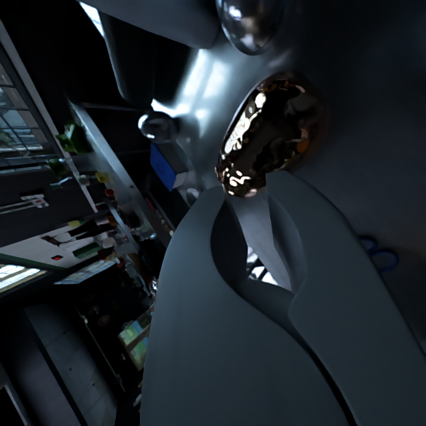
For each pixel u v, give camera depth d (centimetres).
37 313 496.9
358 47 11.5
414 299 15.8
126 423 504.6
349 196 15.8
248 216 27.4
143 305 815.8
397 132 11.9
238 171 14.0
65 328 592.0
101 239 355.6
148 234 95.8
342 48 12.0
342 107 13.4
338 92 13.2
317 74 13.6
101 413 503.4
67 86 98.2
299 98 9.5
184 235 6.7
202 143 27.4
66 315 653.2
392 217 14.2
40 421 309.3
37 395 319.8
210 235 6.1
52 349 466.7
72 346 567.2
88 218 246.2
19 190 138.7
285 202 6.2
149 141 180.6
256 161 12.3
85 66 95.2
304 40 13.2
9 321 340.2
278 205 6.4
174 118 29.8
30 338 345.0
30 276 333.7
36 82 89.0
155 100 31.5
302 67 14.1
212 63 19.8
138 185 249.4
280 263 26.9
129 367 694.3
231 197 28.3
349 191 15.6
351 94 12.7
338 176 15.7
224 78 19.5
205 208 7.9
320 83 13.7
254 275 134.9
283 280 28.3
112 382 649.8
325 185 16.9
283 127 10.1
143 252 89.2
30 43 76.7
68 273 428.8
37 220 183.9
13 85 83.3
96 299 733.2
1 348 321.2
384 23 10.3
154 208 247.5
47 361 346.6
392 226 14.5
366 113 12.6
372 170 13.8
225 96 20.5
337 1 11.2
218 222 7.1
